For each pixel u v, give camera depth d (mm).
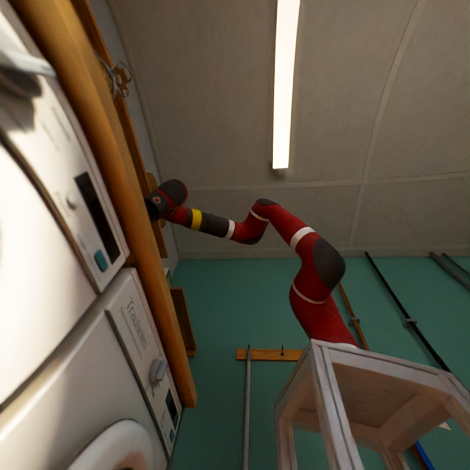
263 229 1180
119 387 520
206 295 2285
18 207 323
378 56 1807
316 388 576
